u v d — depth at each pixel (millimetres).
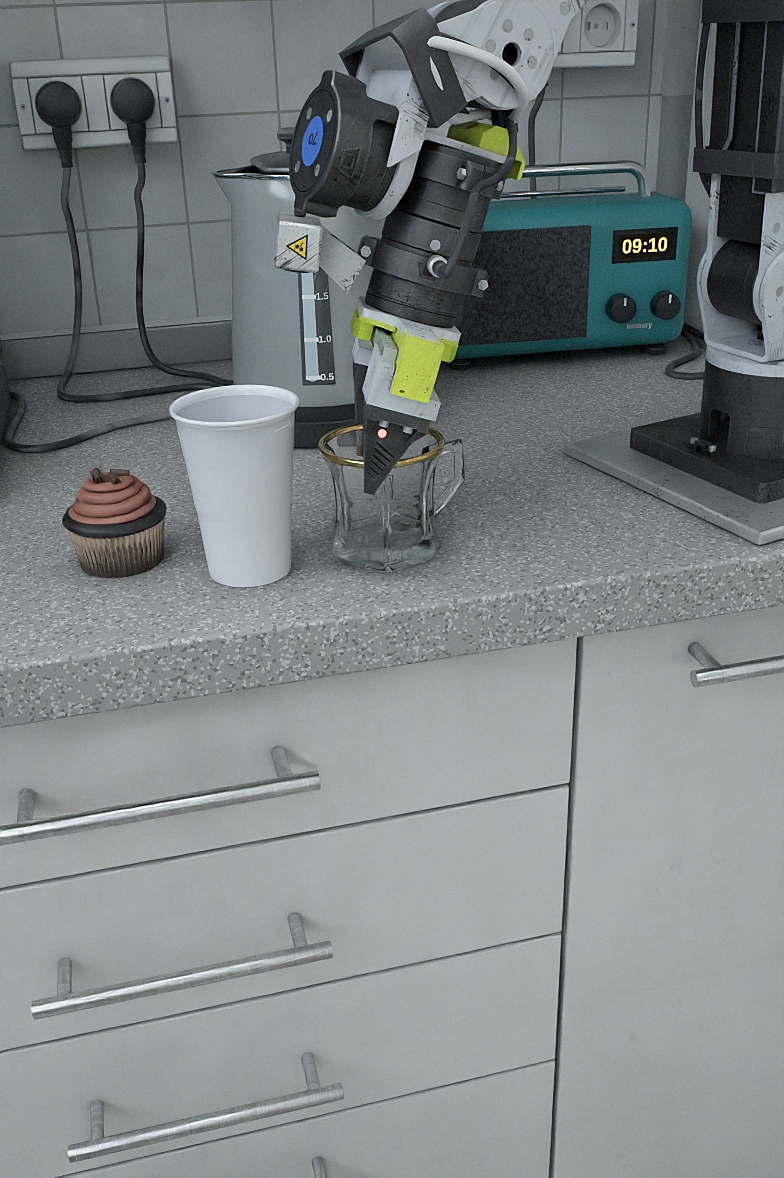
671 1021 946
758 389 776
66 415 1019
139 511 697
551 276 1073
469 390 1051
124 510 691
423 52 561
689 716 802
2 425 943
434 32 559
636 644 761
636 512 776
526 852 819
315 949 754
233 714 705
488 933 845
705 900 891
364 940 816
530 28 590
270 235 869
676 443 828
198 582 696
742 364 775
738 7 685
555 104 1154
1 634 642
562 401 1012
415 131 584
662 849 853
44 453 925
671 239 1080
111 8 1016
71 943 751
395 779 760
